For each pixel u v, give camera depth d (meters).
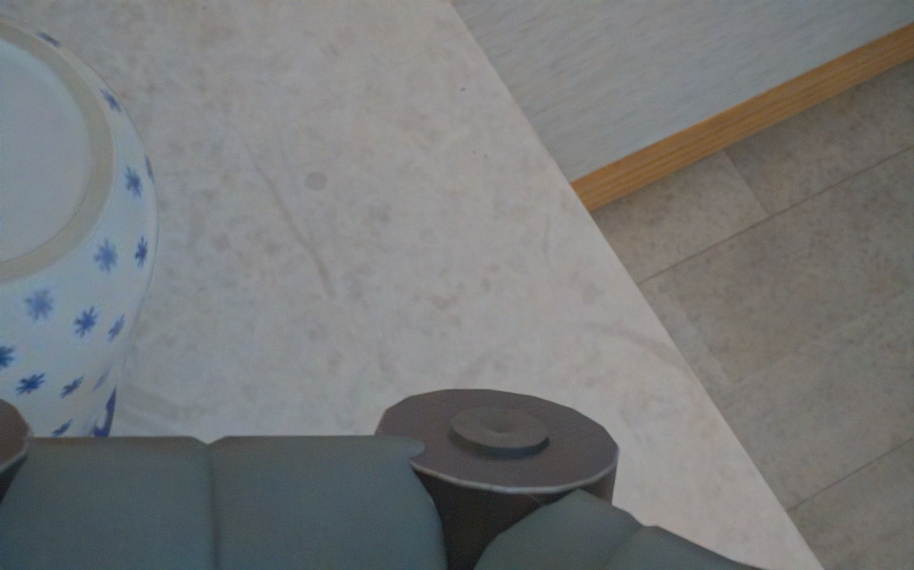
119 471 0.124
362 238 0.534
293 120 0.541
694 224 1.733
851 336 1.734
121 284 0.410
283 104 0.542
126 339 0.428
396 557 0.127
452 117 0.555
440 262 0.537
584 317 0.543
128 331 0.425
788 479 1.666
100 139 0.408
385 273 0.532
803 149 1.794
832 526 1.661
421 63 0.559
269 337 0.516
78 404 0.429
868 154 1.811
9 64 0.411
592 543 0.125
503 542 0.128
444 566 0.129
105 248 0.405
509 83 1.349
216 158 0.531
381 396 0.518
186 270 0.516
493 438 0.132
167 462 0.126
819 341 1.724
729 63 1.594
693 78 1.576
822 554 1.648
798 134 1.798
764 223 1.753
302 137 0.540
